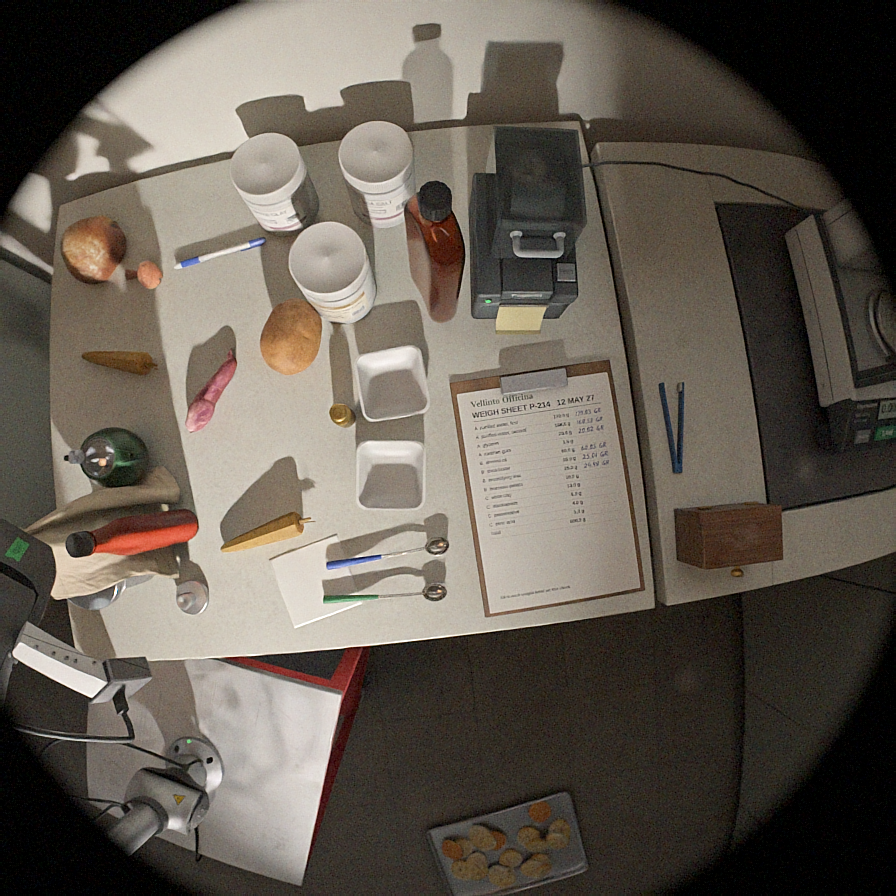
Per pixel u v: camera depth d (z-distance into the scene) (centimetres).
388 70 50.4
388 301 58.7
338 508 57.8
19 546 34.7
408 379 58.3
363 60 48.3
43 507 75.3
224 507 57.8
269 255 59.0
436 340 58.5
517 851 142.3
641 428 60.0
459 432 57.7
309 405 58.3
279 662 114.1
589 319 58.6
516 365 58.4
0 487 65.4
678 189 59.4
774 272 58.9
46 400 78.4
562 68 51.8
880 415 51.3
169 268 59.0
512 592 56.9
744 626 134.9
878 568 82.2
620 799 143.6
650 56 48.7
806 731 103.3
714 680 145.1
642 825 143.1
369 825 143.4
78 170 55.5
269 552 57.6
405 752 144.5
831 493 57.7
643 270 58.9
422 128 61.8
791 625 112.8
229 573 57.5
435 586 57.2
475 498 57.3
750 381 58.4
